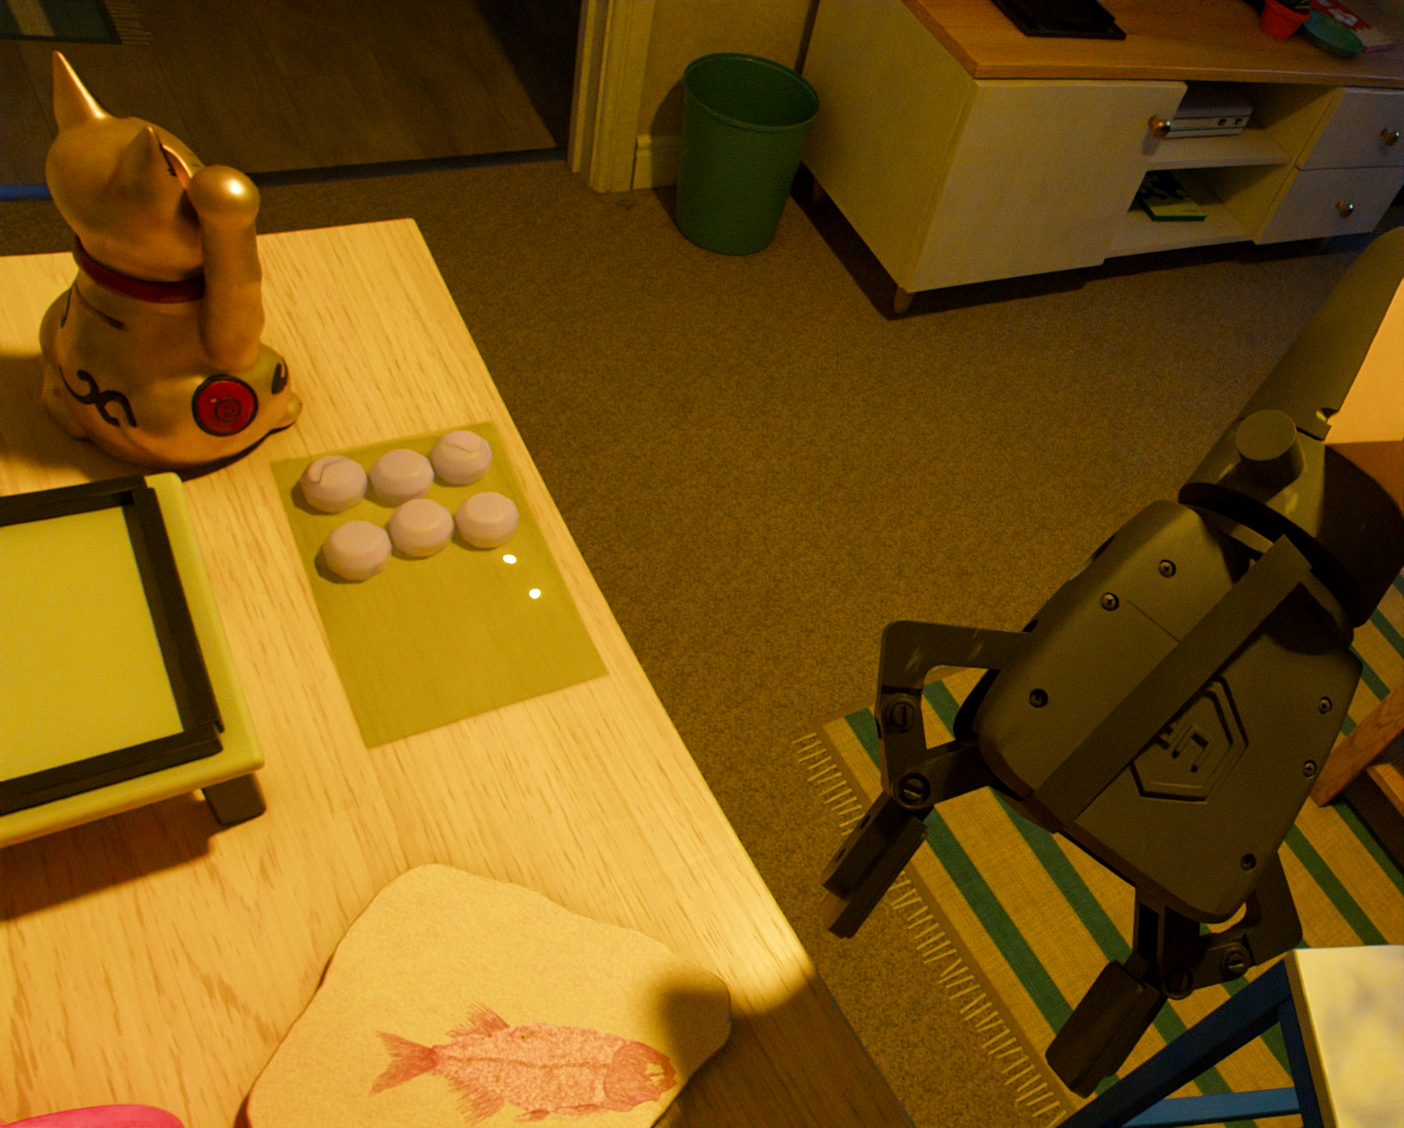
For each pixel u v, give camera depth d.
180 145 0.361
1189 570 0.342
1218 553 0.346
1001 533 1.675
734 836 0.435
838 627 1.455
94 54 1.476
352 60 1.696
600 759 0.429
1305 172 2.203
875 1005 1.181
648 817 0.424
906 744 0.326
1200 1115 1.043
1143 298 2.207
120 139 0.346
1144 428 1.962
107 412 0.390
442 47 1.809
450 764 0.401
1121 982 0.353
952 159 1.585
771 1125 0.376
